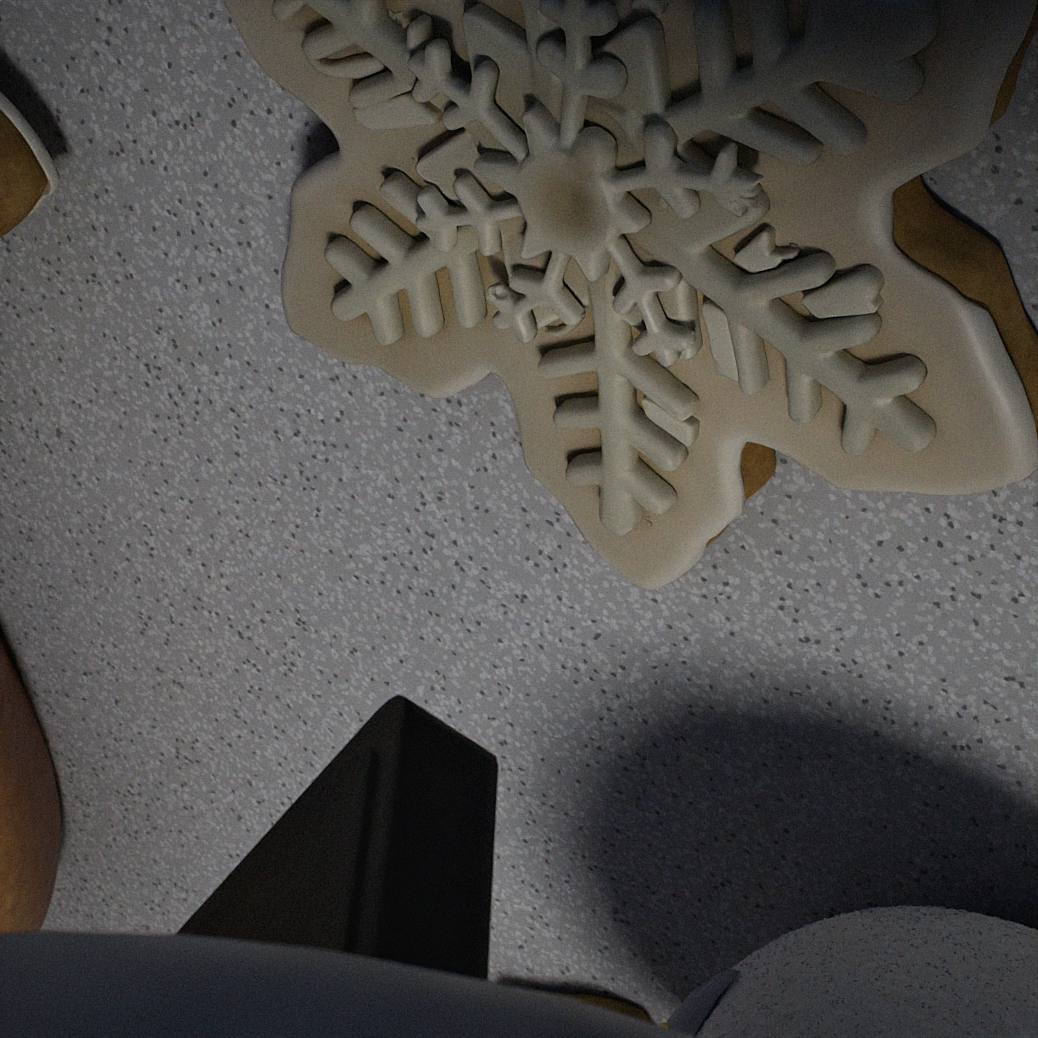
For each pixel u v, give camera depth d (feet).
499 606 0.751
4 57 0.727
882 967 0.607
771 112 0.533
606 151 0.551
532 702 0.772
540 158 0.561
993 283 0.544
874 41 0.495
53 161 0.745
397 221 0.627
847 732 0.691
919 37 0.489
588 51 0.540
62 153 0.739
